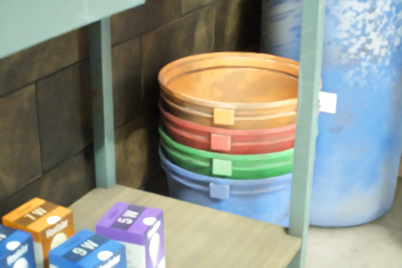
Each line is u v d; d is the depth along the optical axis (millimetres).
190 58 1378
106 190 1185
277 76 1388
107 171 1176
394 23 1384
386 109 1456
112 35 1195
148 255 855
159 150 1301
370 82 1413
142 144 1364
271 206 1244
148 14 1289
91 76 1120
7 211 1025
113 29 1194
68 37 1084
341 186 1499
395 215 1605
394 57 1417
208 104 1154
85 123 1174
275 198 1240
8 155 1004
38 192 1088
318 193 1513
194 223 1090
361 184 1506
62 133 1119
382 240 1503
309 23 929
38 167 1076
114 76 1228
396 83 1448
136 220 860
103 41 1091
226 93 1422
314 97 965
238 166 1192
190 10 1437
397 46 1411
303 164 1008
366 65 1396
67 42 1084
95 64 1109
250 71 1408
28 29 407
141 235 832
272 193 1230
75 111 1141
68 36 1084
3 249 789
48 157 1096
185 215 1112
